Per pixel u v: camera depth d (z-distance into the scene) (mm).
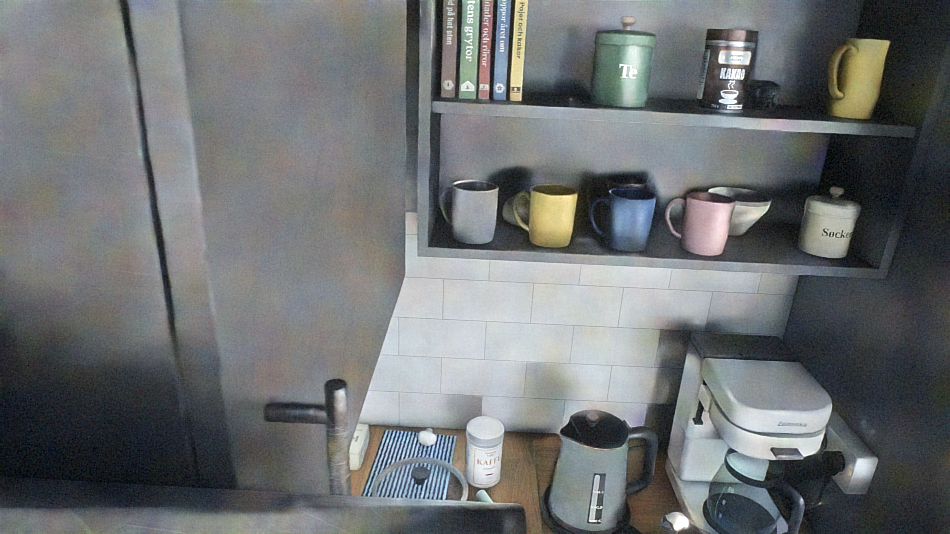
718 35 972
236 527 184
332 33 428
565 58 1159
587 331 1389
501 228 1155
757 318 1371
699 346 1208
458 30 1022
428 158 982
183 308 253
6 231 240
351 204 522
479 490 1300
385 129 688
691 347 1247
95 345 259
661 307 1364
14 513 150
